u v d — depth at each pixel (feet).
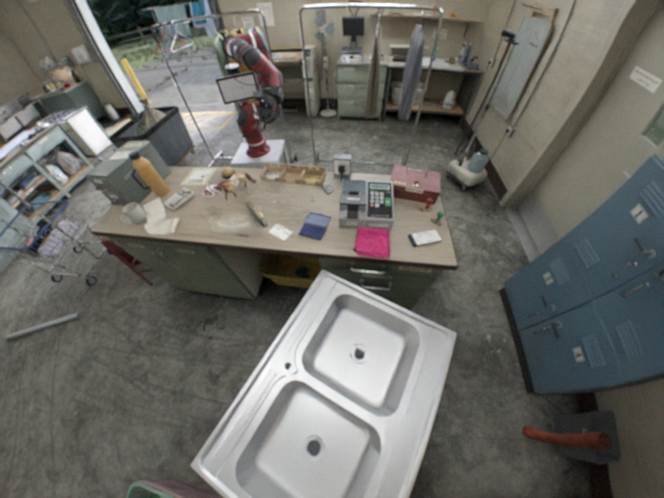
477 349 4.854
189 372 4.718
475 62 8.968
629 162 3.701
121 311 5.606
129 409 4.217
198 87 17.315
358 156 9.764
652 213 2.179
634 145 3.549
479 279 5.939
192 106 14.544
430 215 3.386
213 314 5.550
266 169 4.112
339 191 3.781
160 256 4.017
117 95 13.612
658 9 2.578
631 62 3.243
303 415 2.483
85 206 8.432
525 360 4.436
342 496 2.009
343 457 2.227
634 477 2.298
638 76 3.160
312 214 3.440
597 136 4.470
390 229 3.172
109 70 12.153
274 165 4.042
